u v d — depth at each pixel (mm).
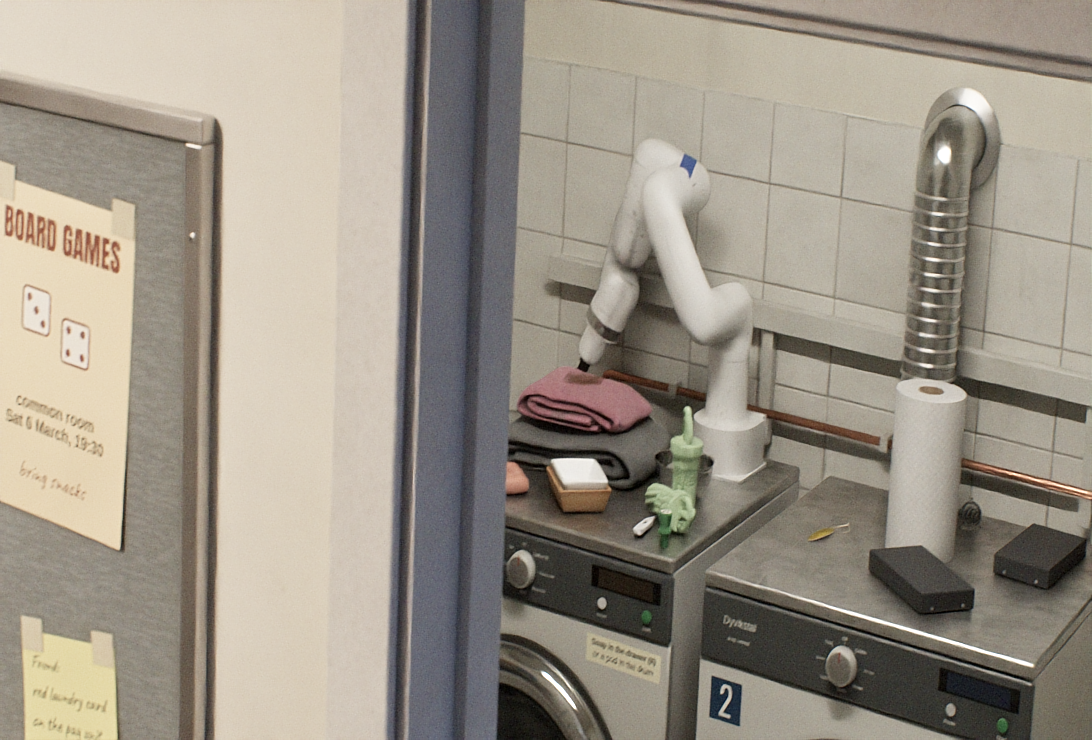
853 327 4477
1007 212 4327
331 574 1769
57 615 1918
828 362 4553
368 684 1767
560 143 4779
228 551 1834
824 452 4589
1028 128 4291
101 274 1839
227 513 1829
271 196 1762
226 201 1784
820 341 4515
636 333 4756
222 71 1767
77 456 1878
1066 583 4093
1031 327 4338
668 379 4735
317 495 1782
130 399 1844
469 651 1819
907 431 4097
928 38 1486
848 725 3948
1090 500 4302
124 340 1837
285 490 1797
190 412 1808
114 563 1878
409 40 1666
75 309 1857
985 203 4346
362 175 1701
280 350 1779
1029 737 3790
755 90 4552
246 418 1805
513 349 4909
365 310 1717
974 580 4076
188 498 1822
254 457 1807
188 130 1768
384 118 1684
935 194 4238
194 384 1802
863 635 3906
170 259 1803
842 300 4521
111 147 1815
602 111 4719
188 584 1835
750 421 4495
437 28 1679
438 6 1676
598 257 4774
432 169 1698
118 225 1822
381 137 1687
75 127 1830
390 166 1687
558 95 4764
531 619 4235
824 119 4481
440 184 1711
